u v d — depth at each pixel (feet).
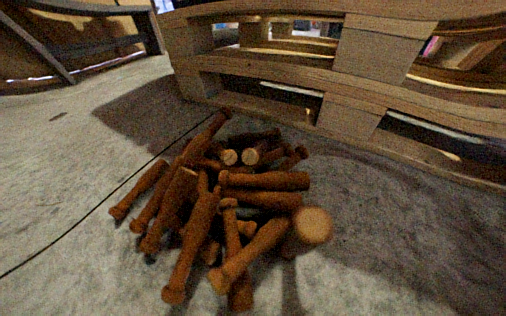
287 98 1.817
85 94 2.368
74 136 1.363
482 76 1.267
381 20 0.610
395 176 0.958
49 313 0.471
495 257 0.579
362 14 0.635
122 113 1.671
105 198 0.850
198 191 0.687
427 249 0.616
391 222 0.735
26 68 3.067
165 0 7.081
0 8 2.756
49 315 0.468
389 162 1.054
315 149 1.159
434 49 2.115
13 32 2.332
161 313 0.486
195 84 1.580
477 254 0.585
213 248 0.595
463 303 0.476
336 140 1.232
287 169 0.802
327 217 0.333
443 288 0.506
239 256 0.506
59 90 2.738
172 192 0.629
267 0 0.780
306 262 0.632
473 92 1.019
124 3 3.194
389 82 0.779
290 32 3.127
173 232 0.725
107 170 1.017
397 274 0.559
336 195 0.871
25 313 0.476
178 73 1.582
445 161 0.957
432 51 2.155
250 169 0.784
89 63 3.958
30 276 0.547
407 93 0.761
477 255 0.583
